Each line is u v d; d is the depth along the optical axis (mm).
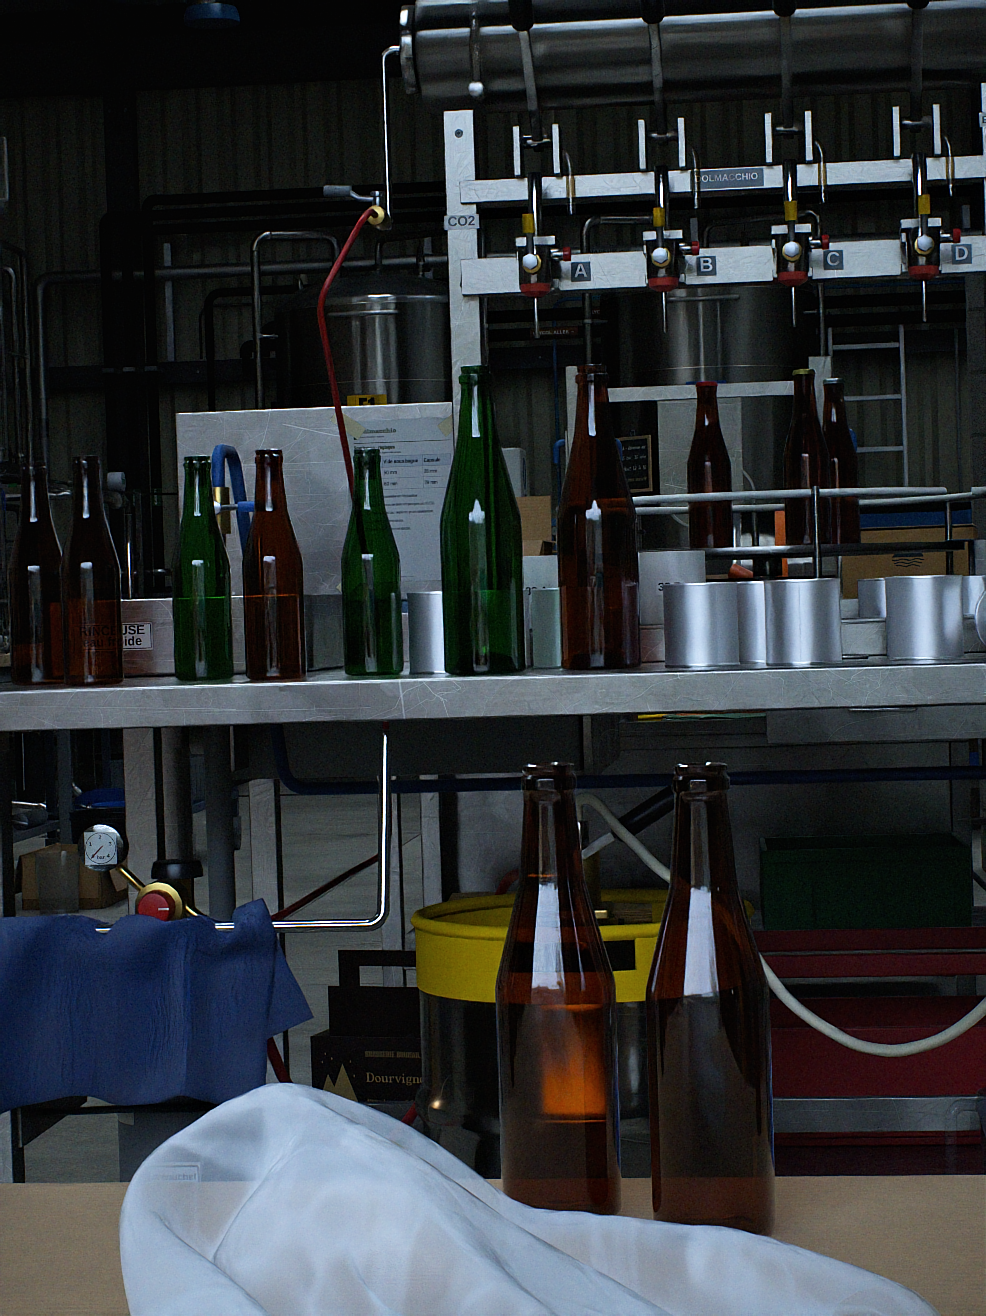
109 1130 4965
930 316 14827
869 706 2582
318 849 10572
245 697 2648
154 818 3356
